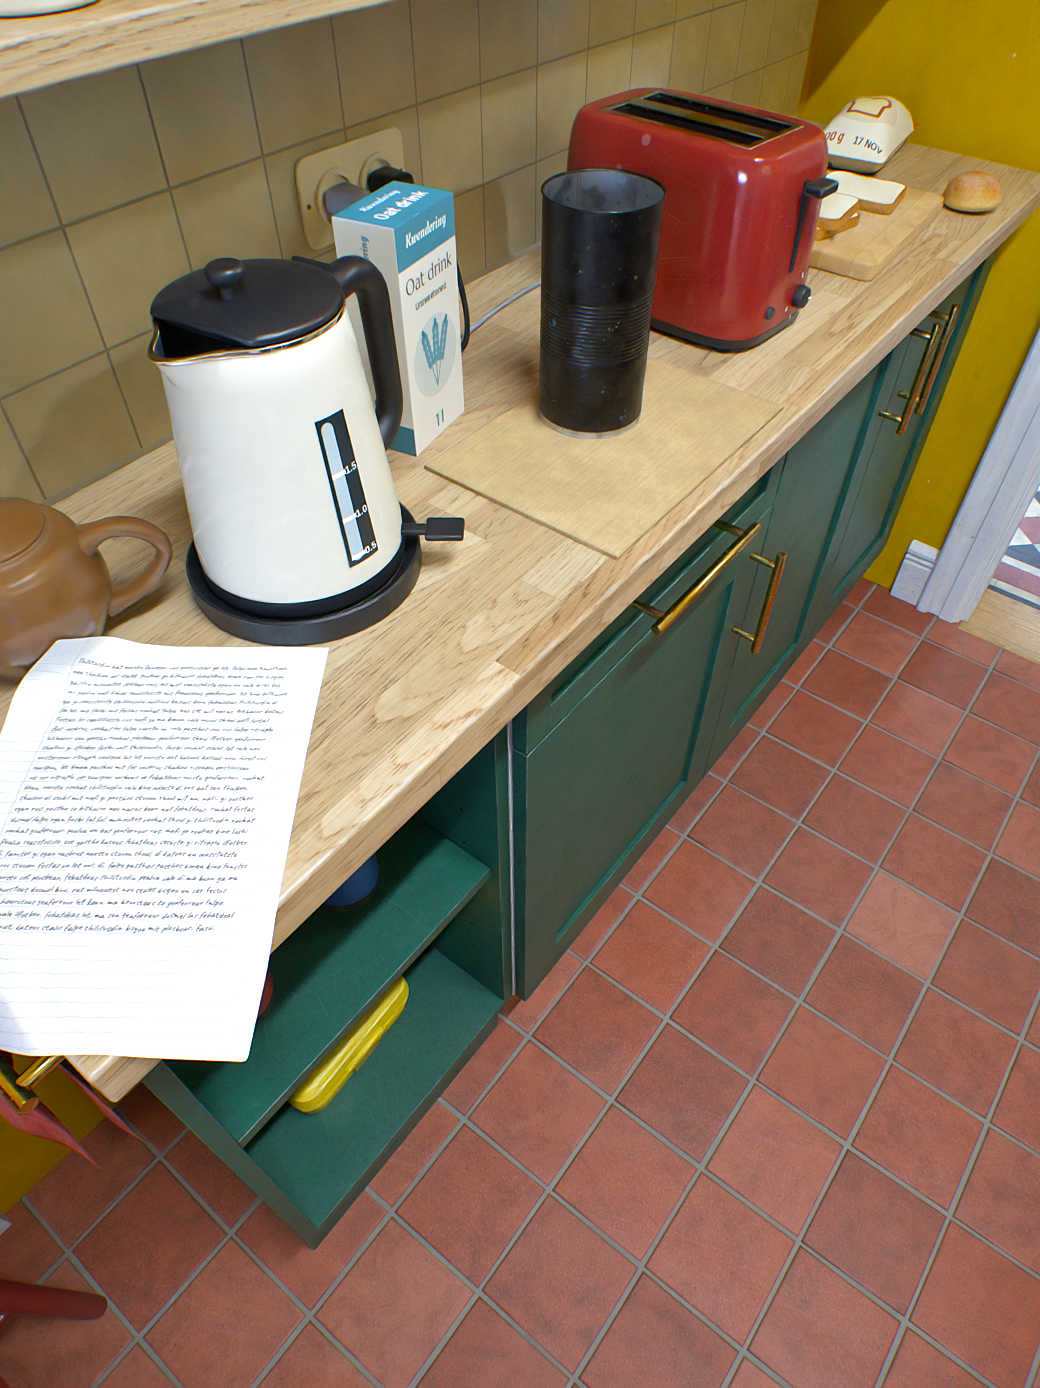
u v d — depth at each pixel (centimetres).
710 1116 128.7
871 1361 108.9
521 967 116.6
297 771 56.7
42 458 73.0
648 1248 117.4
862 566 180.2
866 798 166.7
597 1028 137.3
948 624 198.5
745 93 135.1
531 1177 123.4
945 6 134.1
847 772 170.7
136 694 61.0
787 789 168.0
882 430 136.6
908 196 120.4
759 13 127.5
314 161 79.7
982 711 181.2
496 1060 133.9
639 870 156.0
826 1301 113.3
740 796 166.7
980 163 137.2
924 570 195.5
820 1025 137.7
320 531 59.4
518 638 65.0
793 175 82.8
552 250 71.1
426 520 68.0
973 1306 112.8
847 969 144.0
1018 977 143.0
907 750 174.4
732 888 153.9
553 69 99.3
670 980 142.6
